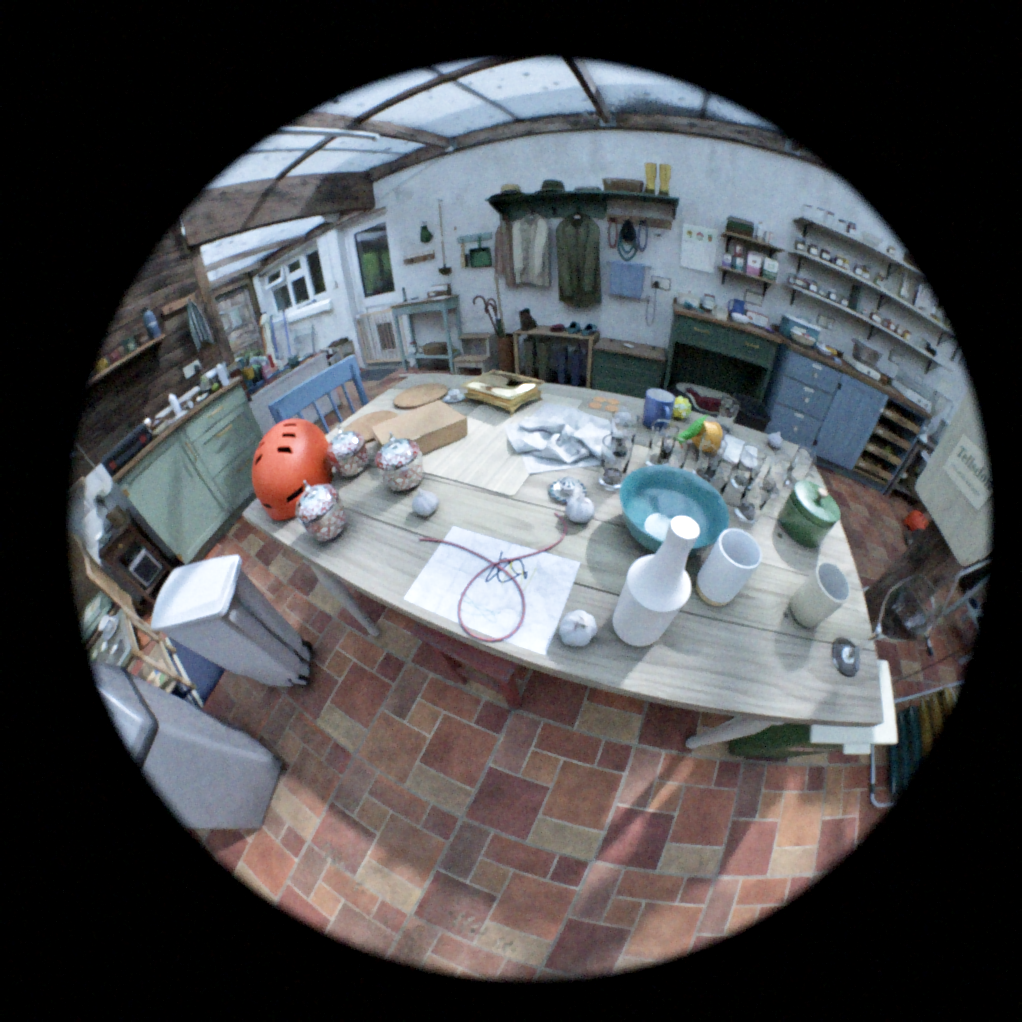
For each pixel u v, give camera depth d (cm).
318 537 53.8
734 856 51.3
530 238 199.8
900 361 128.4
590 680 39.0
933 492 34.5
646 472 57.6
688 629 42.6
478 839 66.7
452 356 299.7
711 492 53.3
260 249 192.8
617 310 234.3
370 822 66.8
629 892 49.9
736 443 76.0
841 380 143.7
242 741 66.8
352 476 70.3
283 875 42.6
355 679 106.2
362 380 336.9
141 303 70.9
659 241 176.0
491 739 93.1
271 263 275.9
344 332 342.4
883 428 155.2
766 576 47.5
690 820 65.3
